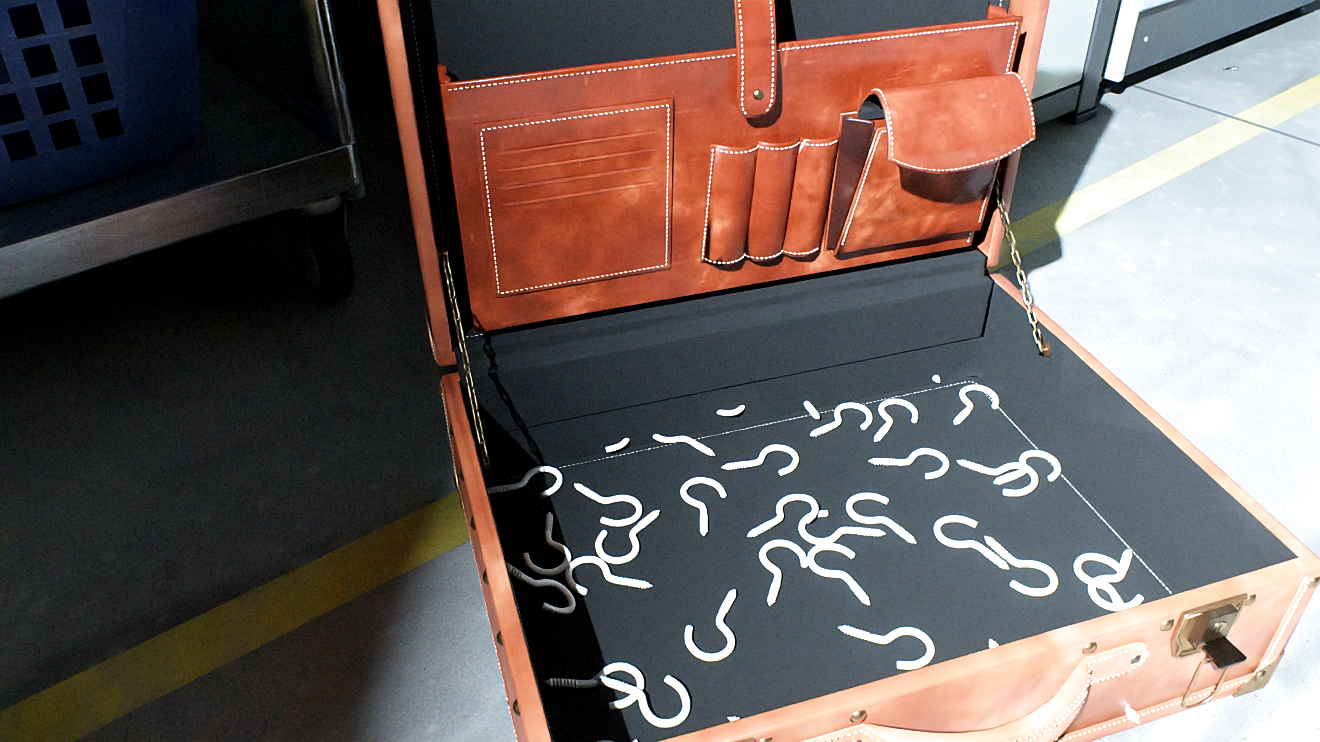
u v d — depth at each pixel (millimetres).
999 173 768
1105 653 525
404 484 774
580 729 583
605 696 601
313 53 819
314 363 904
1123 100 1375
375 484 775
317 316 967
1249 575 548
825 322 771
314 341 933
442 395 706
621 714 591
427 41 615
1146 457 667
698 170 679
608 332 735
